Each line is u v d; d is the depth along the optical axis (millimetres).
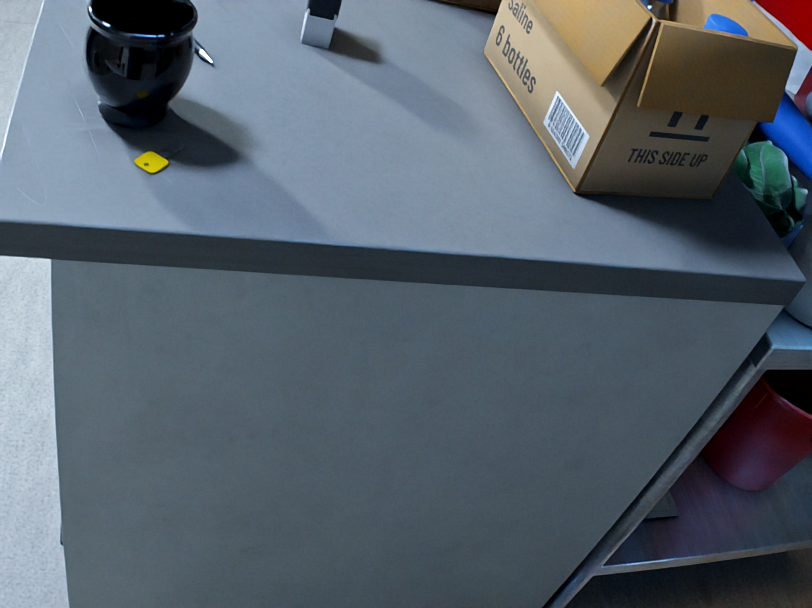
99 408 780
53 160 667
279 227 681
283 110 798
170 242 653
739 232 864
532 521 1090
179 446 842
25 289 1730
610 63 737
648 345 866
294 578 1086
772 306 862
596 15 761
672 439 1012
